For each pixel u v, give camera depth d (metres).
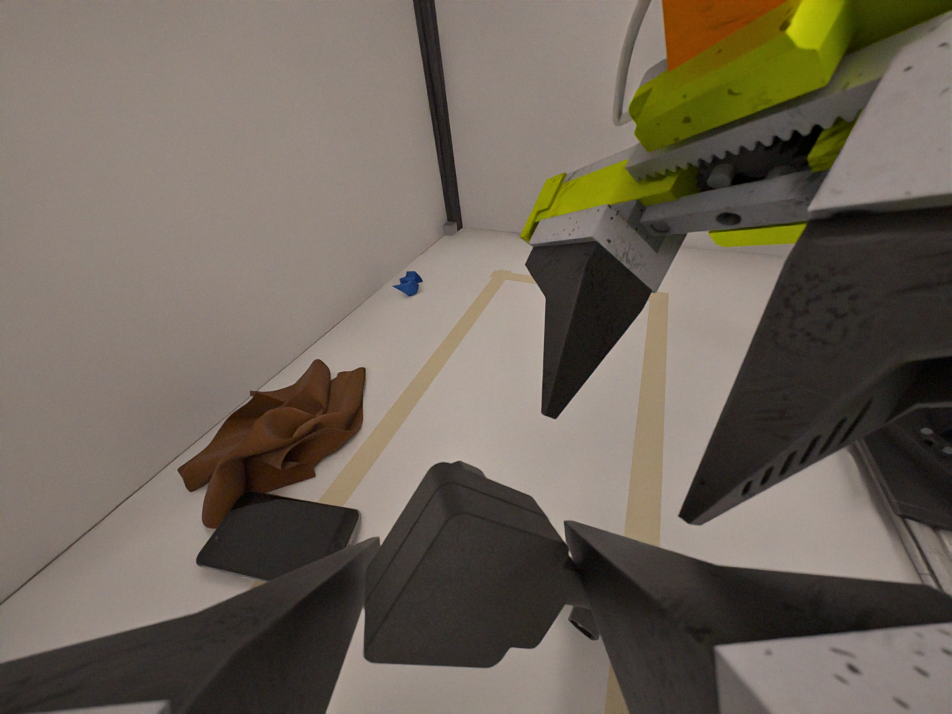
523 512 0.075
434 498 0.065
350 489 0.315
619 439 0.334
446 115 0.644
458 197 0.766
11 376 0.243
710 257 0.609
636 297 0.108
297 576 0.062
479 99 0.610
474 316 0.522
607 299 0.102
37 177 0.233
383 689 0.210
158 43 0.274
